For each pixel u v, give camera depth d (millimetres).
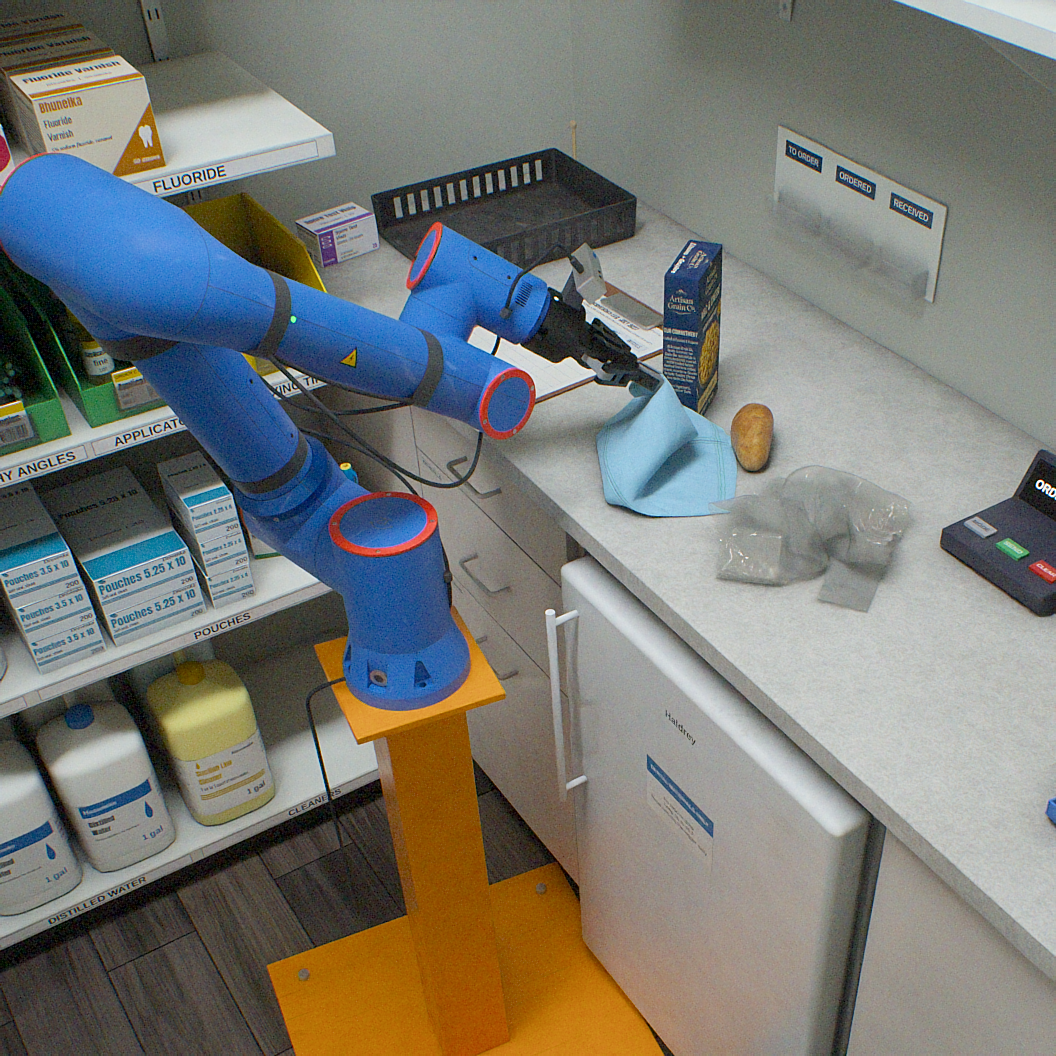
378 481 2266
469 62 2196
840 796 1396
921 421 1767
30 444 1750
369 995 2174
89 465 2220
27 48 1644
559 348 1546
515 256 2120
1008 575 1484
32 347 1740
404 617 1481
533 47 2244
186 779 2242
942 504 1630
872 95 1744
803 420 1770
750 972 1681
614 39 2172
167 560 1963
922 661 1422
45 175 1180
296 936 2276
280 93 2053
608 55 2203
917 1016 1440
